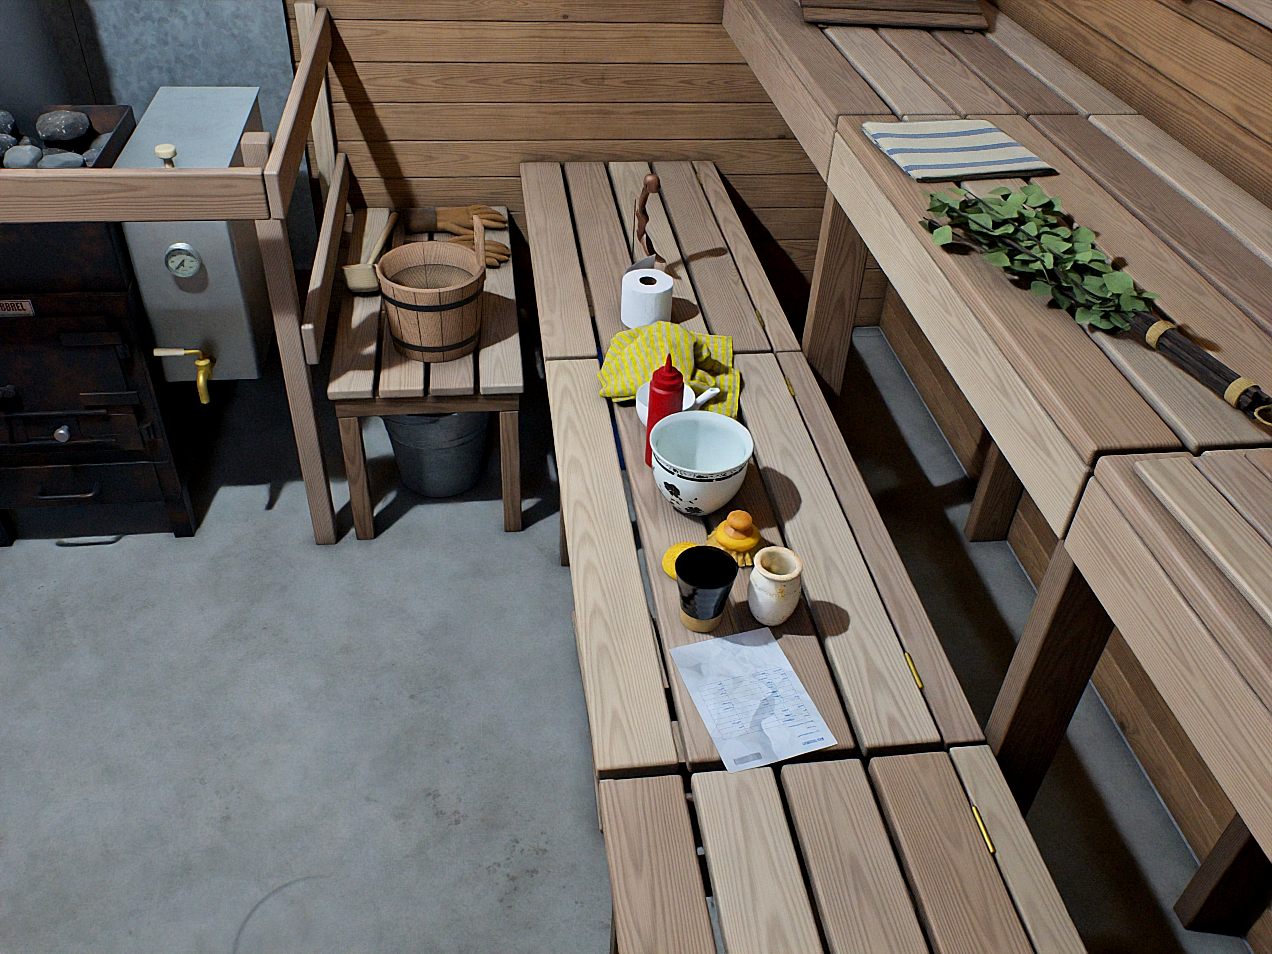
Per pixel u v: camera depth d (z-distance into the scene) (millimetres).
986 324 1302
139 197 1729
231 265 2002
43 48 2028
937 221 1486
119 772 1873
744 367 2025
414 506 2464
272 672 2064
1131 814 1908
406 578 2280
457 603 2231
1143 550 1010
